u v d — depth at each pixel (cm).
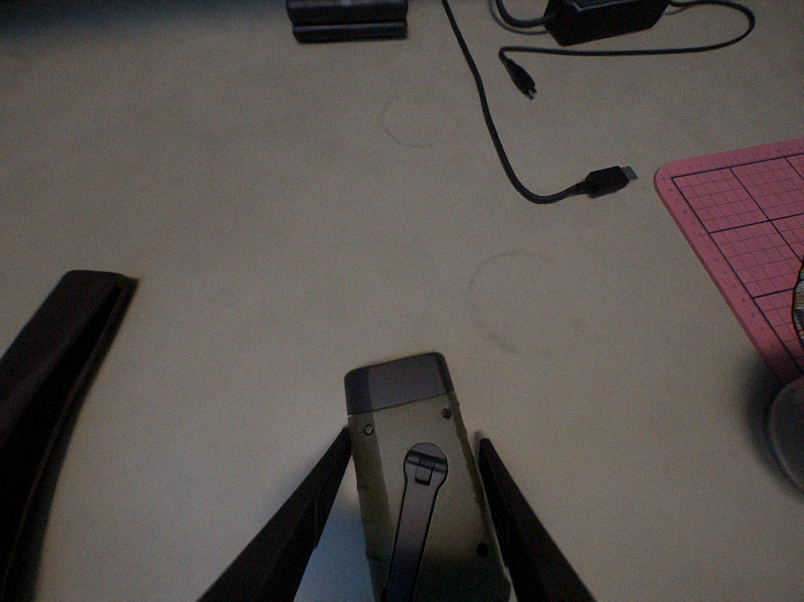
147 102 23.5
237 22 27.2
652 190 21.4
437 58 26.0
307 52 25.9
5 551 12.5
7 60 24.9
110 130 22.4
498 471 11.5
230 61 25.3
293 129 22.8
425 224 20.0
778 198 21.0
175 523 14.0
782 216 20.5
